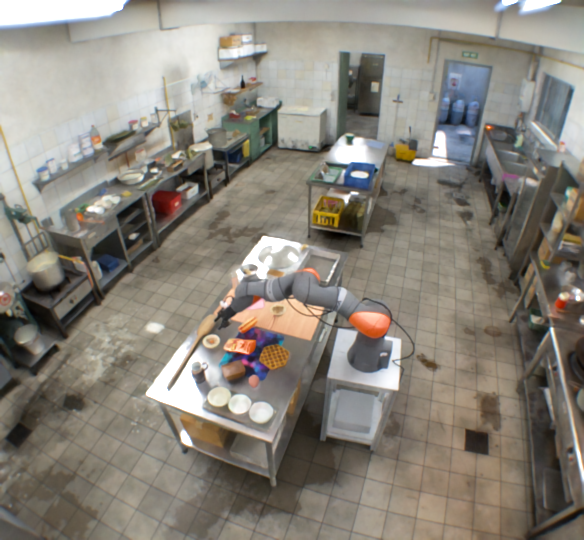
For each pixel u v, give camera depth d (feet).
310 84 23.838
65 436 8.246
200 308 12.331
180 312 12.164
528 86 17.371
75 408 8.966
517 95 19.595
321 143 24.630
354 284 13.331
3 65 8.519
